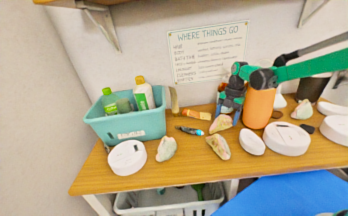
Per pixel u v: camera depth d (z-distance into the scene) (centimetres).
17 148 34.9
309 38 56.0
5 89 33.9
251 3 49.3
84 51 55.2
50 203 41.3
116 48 52.7
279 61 34.4
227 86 48.0
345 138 39.9
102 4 44.1
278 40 55.9
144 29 52.2
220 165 40.6
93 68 58.7
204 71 61.0
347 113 47.7
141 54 56.6
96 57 56.6
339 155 38.7
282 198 38.2
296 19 52.4
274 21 52.5
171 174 40.2
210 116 59.8
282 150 40.4
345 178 50.9
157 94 61.5
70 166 50.1
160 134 51.0
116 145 51.8
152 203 69.6
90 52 55.5
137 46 55.1
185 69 60.2
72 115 54.0
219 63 59.4
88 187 40.0
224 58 58.4
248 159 41.1
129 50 55.7
